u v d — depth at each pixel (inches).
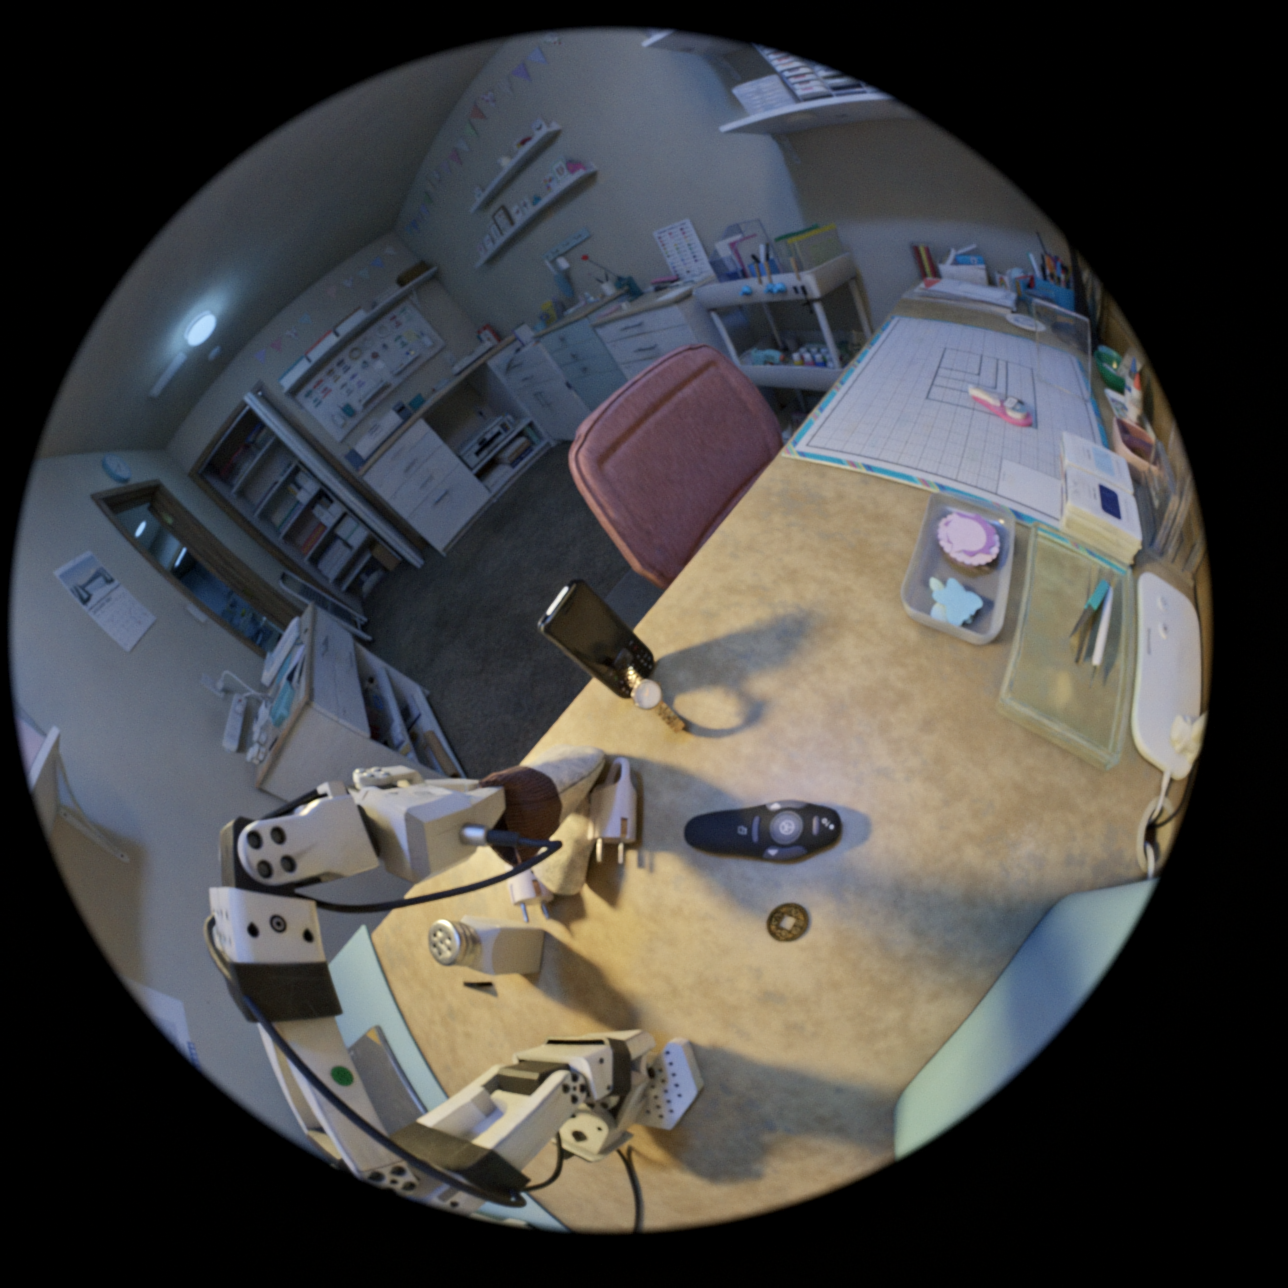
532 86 17.20
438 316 94.95
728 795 11.48
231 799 27.68
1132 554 4.86
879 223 22.12
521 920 12.05
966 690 8.85
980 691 8.53
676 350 24.45
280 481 95.95
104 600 20.81
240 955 2.03
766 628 14.02
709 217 36.79
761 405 27.76
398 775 7.30
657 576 27.11
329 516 112.80
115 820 10.79
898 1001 5.16
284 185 17.23
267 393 73.45
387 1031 10.22
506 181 42.76
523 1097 3.60
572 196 43.04
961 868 6.42
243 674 46.36
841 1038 5.27
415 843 5.48
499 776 9.10
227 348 52.68
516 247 62.52
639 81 14.38
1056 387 9.61
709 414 26.86
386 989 11.84
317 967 2.79
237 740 34.30
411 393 102.47
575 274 63.78
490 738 59.98
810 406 58.84
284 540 107.89
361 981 12.59
